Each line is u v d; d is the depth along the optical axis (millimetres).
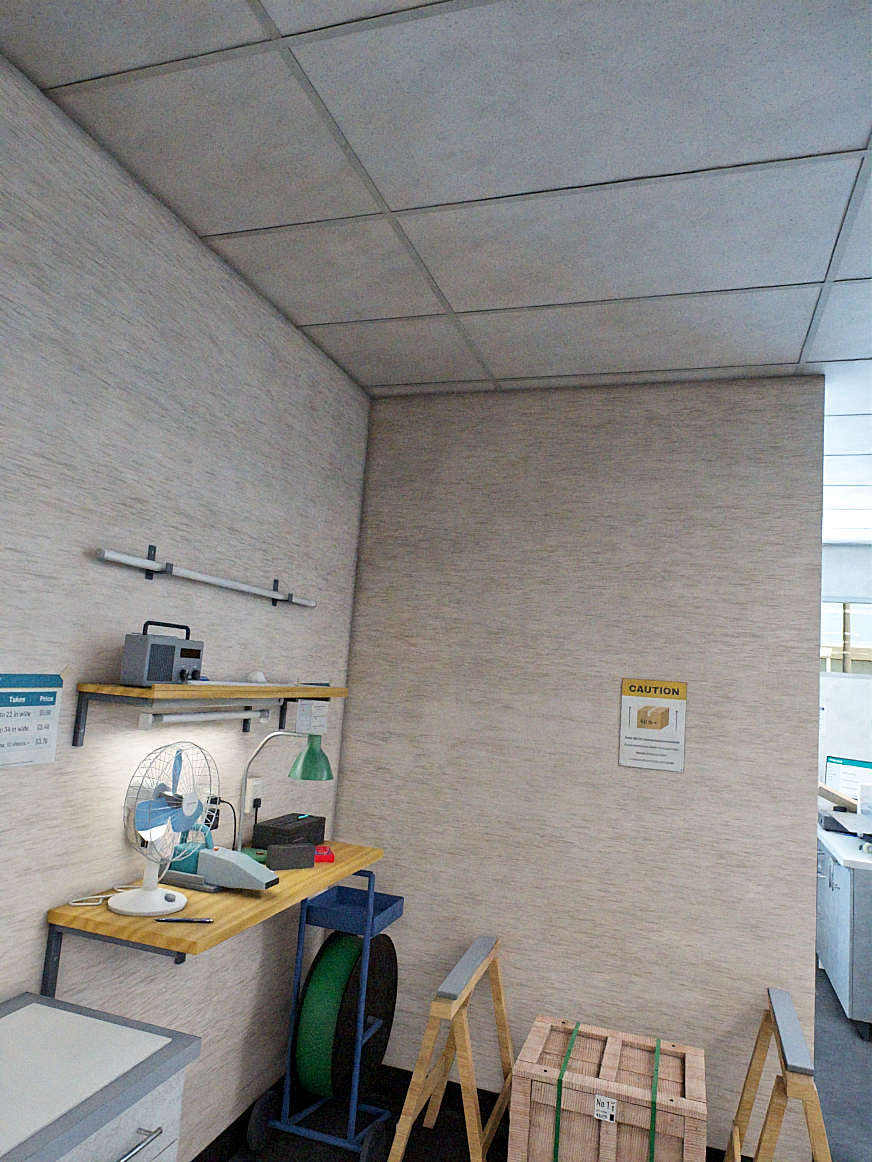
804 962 2773
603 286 2480
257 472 2727
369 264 2454
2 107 1699
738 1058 2798
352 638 3504
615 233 2187
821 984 4764
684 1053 2515
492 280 2495
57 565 1889
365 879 3332
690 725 3001
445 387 3450
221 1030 2634
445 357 3125
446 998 2463
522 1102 2308
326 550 3255
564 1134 2278
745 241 2178
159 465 2232
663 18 1478
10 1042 1592
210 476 2466
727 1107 2788
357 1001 2791
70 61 1699
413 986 3205
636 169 1912
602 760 3087
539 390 3380
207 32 1592
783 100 1657
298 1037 2691
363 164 1971
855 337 2695
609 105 1709
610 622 3150
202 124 1868
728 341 2798
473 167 1950
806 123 1718
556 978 3032
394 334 2948
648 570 3130
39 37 1638
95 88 1770
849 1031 4106
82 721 1960
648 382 3223
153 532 2218
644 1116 2203
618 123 1761
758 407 3080
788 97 1648
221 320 2494
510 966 3093
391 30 1553
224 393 2523
